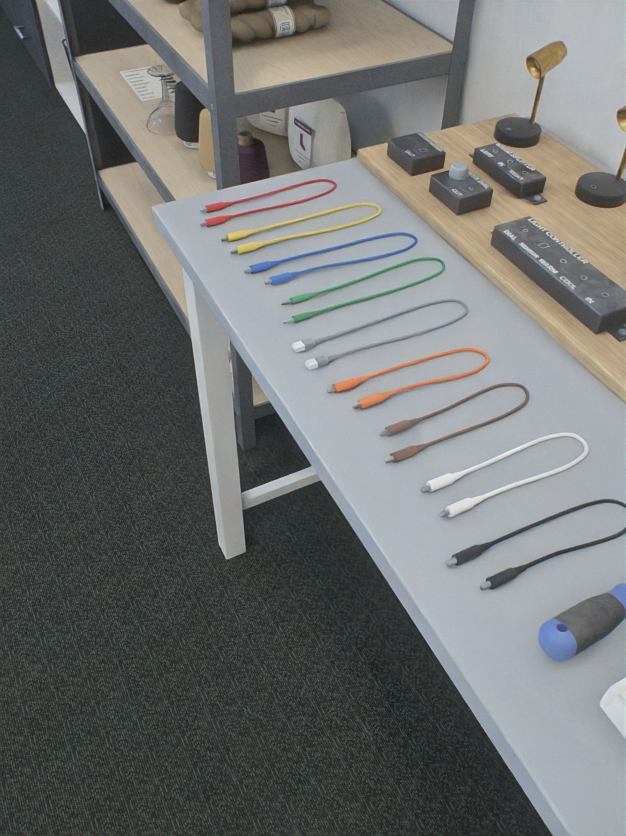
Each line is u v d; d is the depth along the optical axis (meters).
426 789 1.366
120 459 1.895
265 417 2.000
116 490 1.827
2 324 2.252
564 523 0.723
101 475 1.859
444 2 1.466
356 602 1.625
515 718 0.593
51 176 2.852
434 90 1.586
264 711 1.460
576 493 0.748
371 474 0.762
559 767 0.568
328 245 1.041
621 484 0.756
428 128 1.649
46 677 1.503
